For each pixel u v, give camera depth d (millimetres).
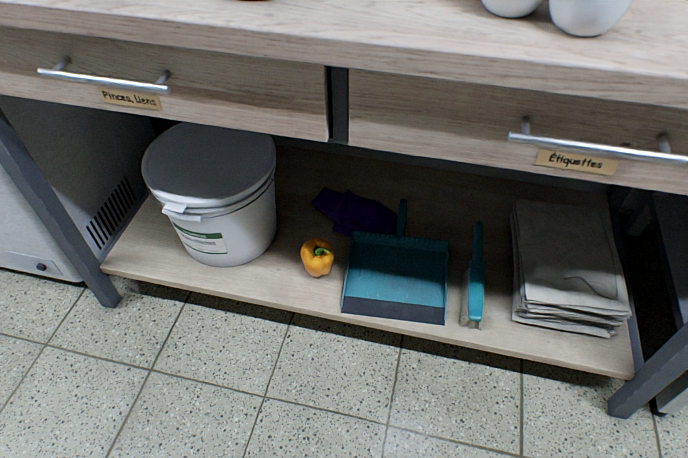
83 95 770
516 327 1129
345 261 1256
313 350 1264
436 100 631
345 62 584
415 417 1150
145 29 615
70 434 1131
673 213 1295
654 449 1100
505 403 1170
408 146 697
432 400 1176
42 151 1128
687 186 639
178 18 595
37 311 1345
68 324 1318
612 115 590
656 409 1139
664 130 589
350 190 1423
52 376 1223
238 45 601
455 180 1447
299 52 588
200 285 1211
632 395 1056
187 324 1316
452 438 1119
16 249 1288
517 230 1211
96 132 1295
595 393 1185
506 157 672
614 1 510
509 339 1109
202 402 1177
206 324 1315
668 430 1127
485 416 1151
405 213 1286
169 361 1247
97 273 1248
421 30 571
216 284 1213
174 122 1552
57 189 1194
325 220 1348
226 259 1217
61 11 624
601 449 1101
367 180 1450
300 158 1516
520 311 1120
